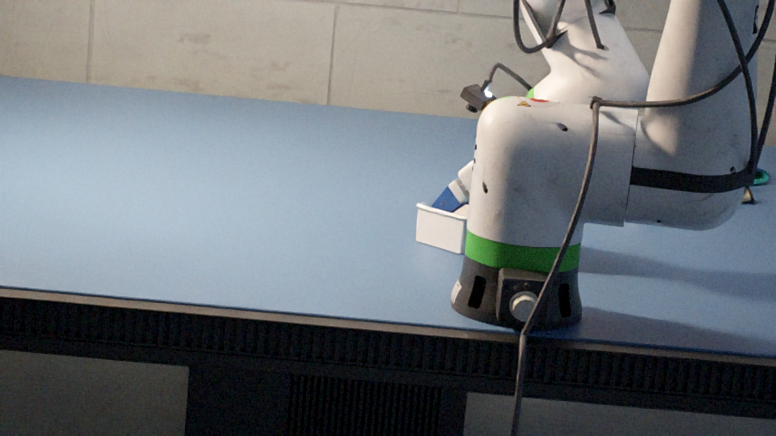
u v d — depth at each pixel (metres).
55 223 2.449
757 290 2.440
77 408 3.222
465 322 2.185
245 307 2.165
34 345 2.188
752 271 2.533
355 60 3.543
